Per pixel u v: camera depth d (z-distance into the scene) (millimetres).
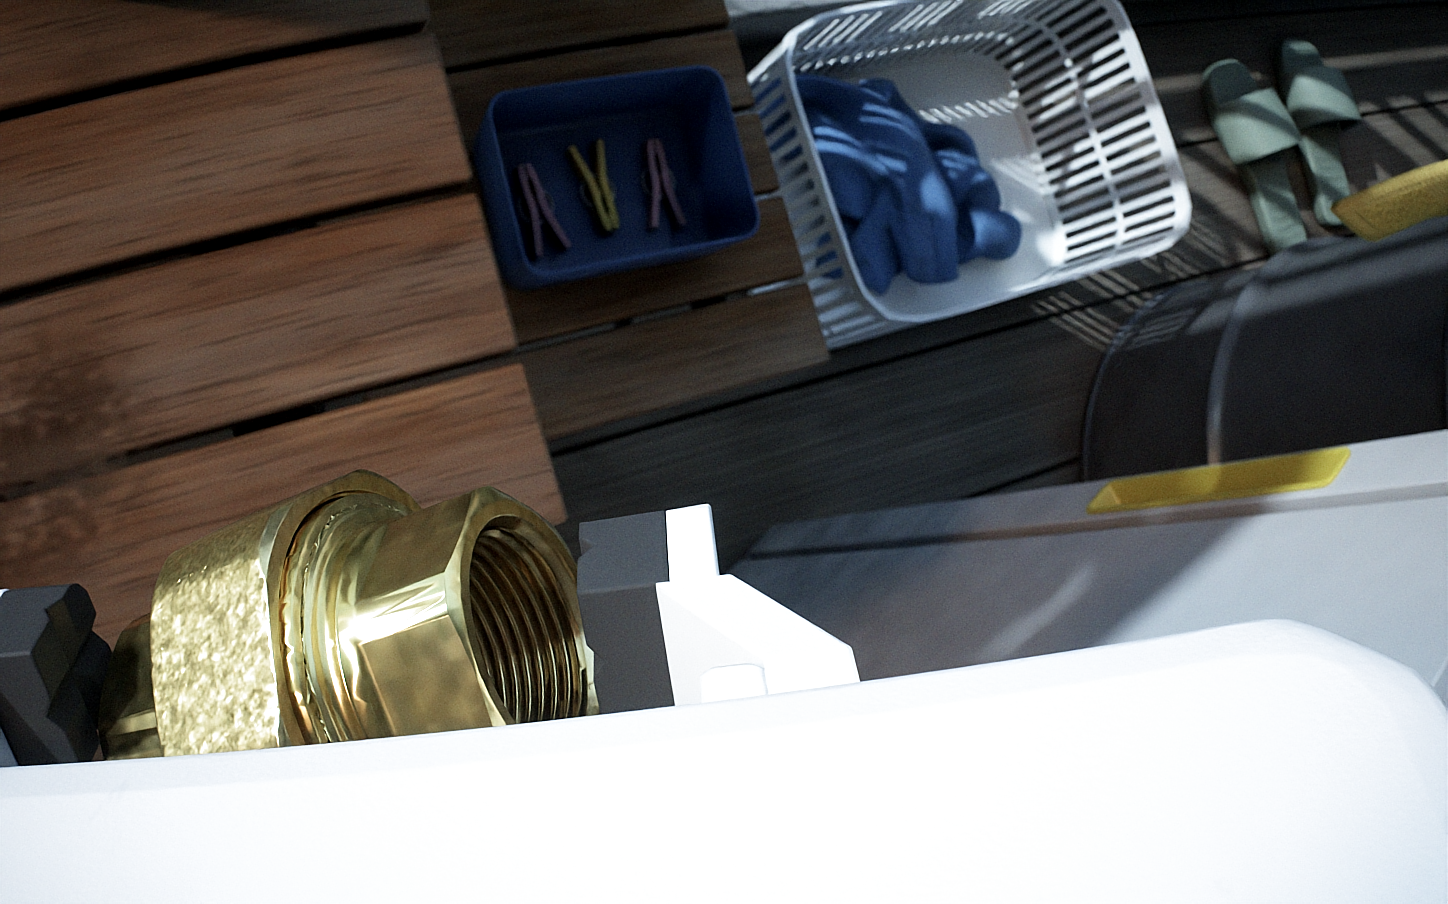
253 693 131
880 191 1304
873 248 1309
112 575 398
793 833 90
